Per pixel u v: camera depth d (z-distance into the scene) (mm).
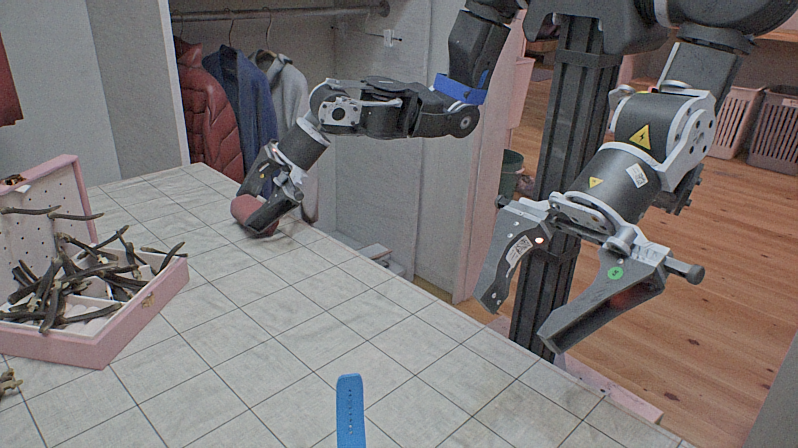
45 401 473
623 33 598
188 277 650
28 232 554
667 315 2017
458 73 831
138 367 516
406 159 1954
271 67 1519
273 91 1562
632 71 4101
